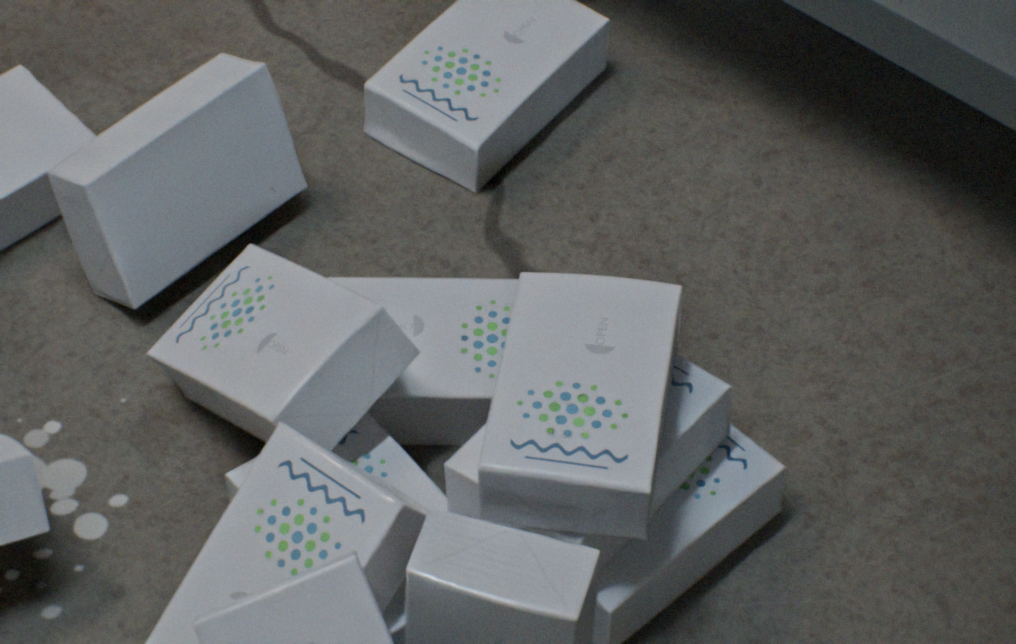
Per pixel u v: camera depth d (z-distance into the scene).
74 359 1.169
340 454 1.098
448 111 1.225
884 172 1.248
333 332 1.077
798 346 1.180
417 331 1.139
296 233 1.219
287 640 0.981
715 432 1.093
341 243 1.215
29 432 1.143
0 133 1.211
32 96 1.227
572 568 0.976
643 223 1.225
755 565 1.104
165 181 1.165
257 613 0.981
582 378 1.040
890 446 1.145
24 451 1.059
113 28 1.303
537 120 1.253
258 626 0.981
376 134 1.254
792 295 1.199
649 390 1.036
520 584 0.971
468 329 1.141
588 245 1.216
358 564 0.984
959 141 1.262
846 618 1.088
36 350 1.172
